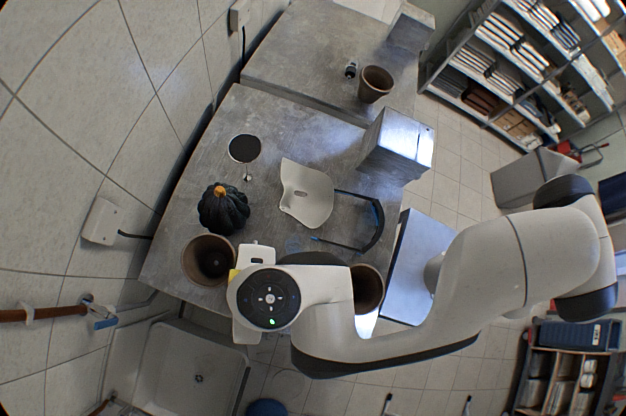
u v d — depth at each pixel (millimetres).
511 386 1705
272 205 630
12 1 76
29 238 225
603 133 1729
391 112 603
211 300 538
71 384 328
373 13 1213
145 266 523
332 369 285
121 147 402
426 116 2275
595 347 1048
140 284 646
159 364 874
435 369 1627
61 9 151
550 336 1530
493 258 214
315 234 633
